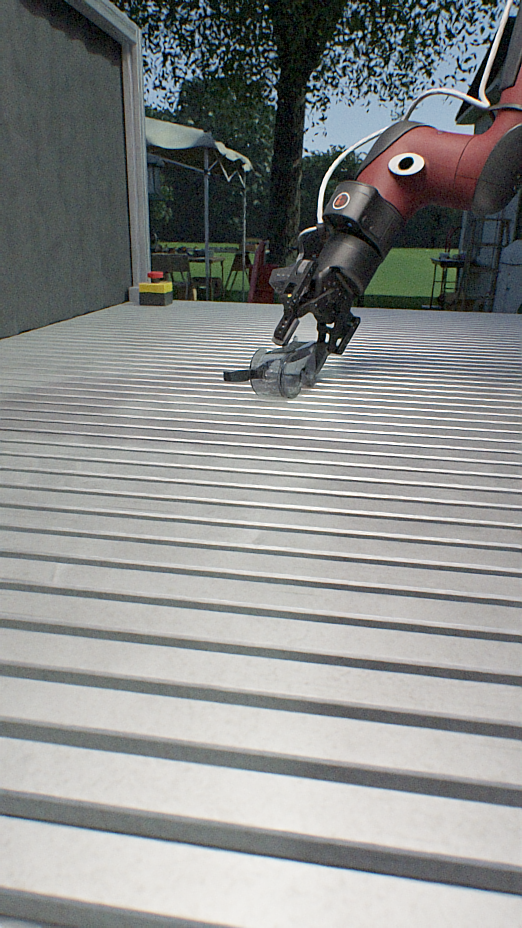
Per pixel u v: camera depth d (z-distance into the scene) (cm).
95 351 99.7
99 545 39.2
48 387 77.3
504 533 42.1
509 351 108.7
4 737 24.4
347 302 82.4
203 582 35.4
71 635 31.7
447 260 808.1
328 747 24.3
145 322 131.2
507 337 123.5
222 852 20.1
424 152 76.4
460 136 75.2
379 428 64.0
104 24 136.6
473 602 35.1
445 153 75.0
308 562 37.8
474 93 847.8
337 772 23.8
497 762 23.8
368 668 29.8
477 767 23.6
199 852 20.1
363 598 34.2
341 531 42.0
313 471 52.1
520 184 74.2
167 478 50.0
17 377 81.6
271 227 1372.1
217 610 33.8
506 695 27.3
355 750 24.2
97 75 140.1
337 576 36.4
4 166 107.3
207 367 90.4
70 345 104.1
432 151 75.8
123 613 32.4
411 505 46.1
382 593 35.7
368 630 31.5
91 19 132.1
